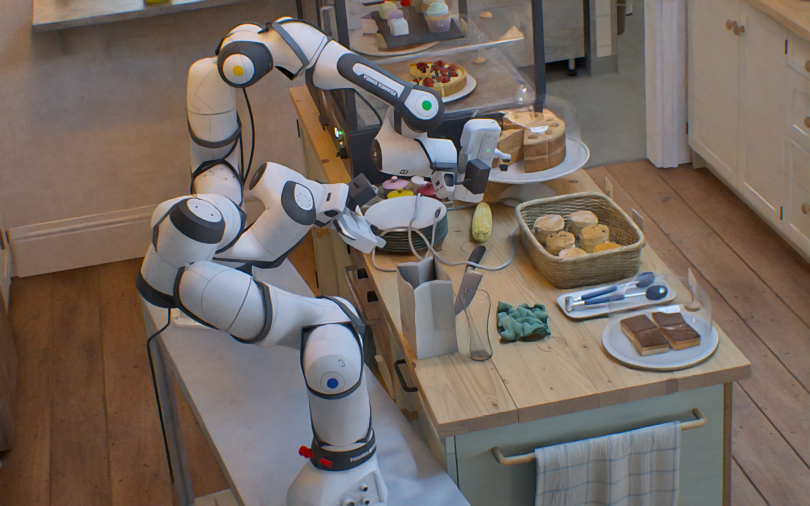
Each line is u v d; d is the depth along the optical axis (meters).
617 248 3.241
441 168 3.287
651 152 6.077
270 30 3.243
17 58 5.308
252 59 3.189
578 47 7.012
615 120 6.544
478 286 3.321
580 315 3.149
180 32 5.394
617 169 6.063
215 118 3.302
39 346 5.130
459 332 3.141
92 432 4.599
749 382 4.528
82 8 5.164
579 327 3.116
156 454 4.455
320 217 3.106
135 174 5.583
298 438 3.042
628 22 7.762
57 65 5.349
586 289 3.264
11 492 4.340
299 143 5.670
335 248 4.279
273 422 3.106
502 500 2.964
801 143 4.916
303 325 2.691
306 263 5.531
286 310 2.631
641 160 6.125
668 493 2.967
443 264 3.435
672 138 5.973
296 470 2.939
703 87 5.708
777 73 5.023
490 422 2.856
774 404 4.406
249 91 5.542
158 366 3.757
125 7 5.128
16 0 5.223
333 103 3.986
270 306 2.612
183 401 4.717
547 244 3.380
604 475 2.910
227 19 5.411
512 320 3.094
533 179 3.556
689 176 5.938
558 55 7.008
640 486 2.946
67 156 5.498
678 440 2.918
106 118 5.469
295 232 3.012
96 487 4.325
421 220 3.523
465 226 3.609
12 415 4.563
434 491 2.835
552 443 2.932
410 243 3.429
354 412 2.703
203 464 4.384
